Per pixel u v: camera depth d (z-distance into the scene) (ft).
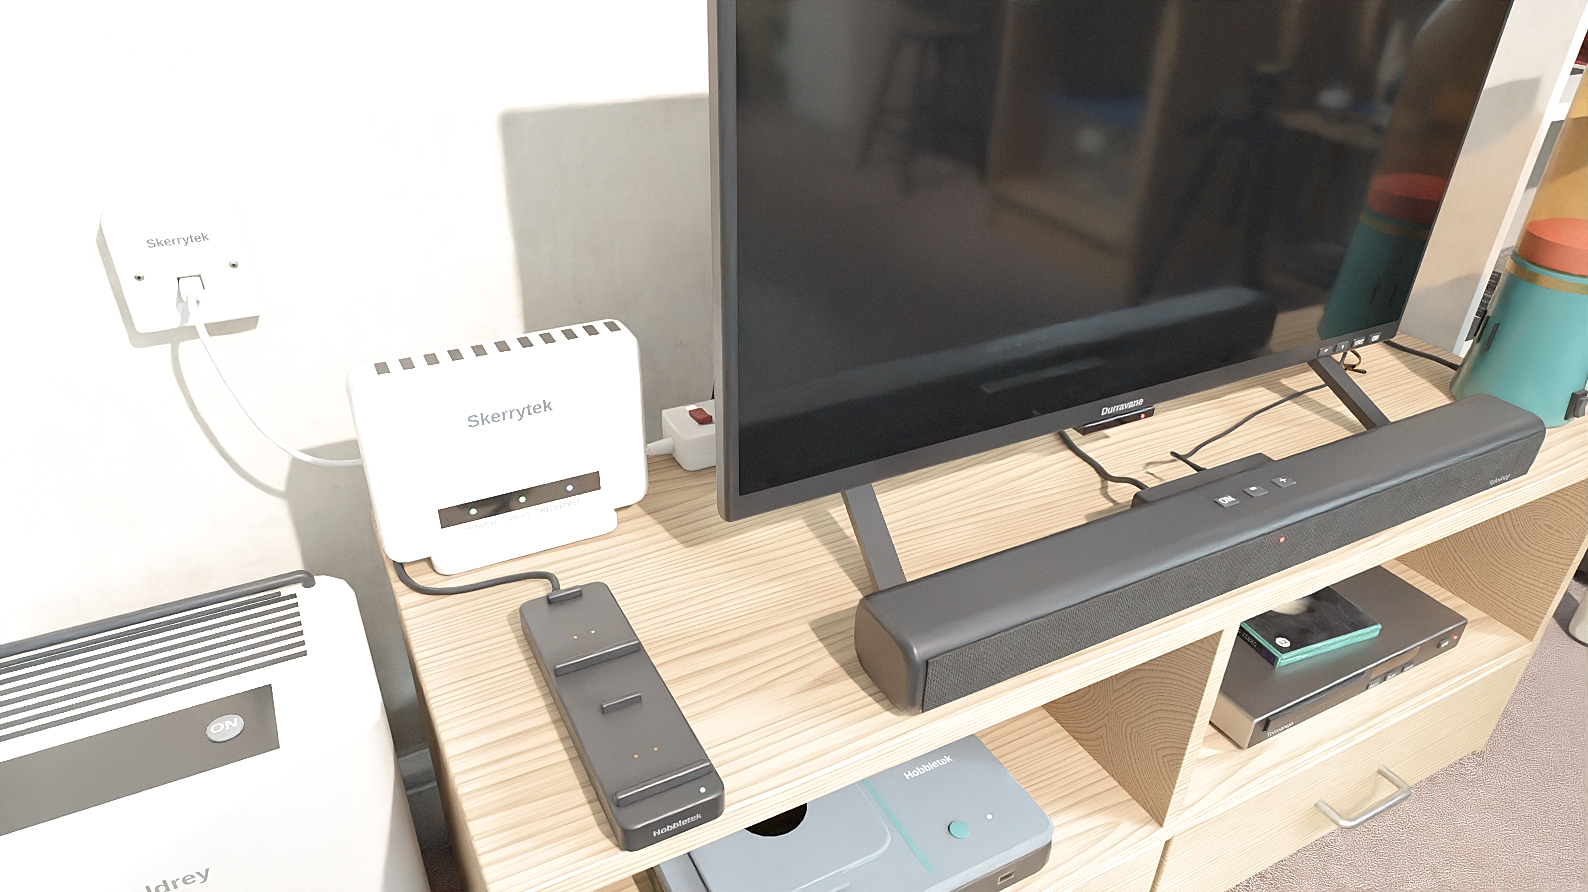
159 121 2.361
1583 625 4.849
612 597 2.303
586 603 2.283
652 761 1.901
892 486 2.857
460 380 2.286
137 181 2.395
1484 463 2.760
